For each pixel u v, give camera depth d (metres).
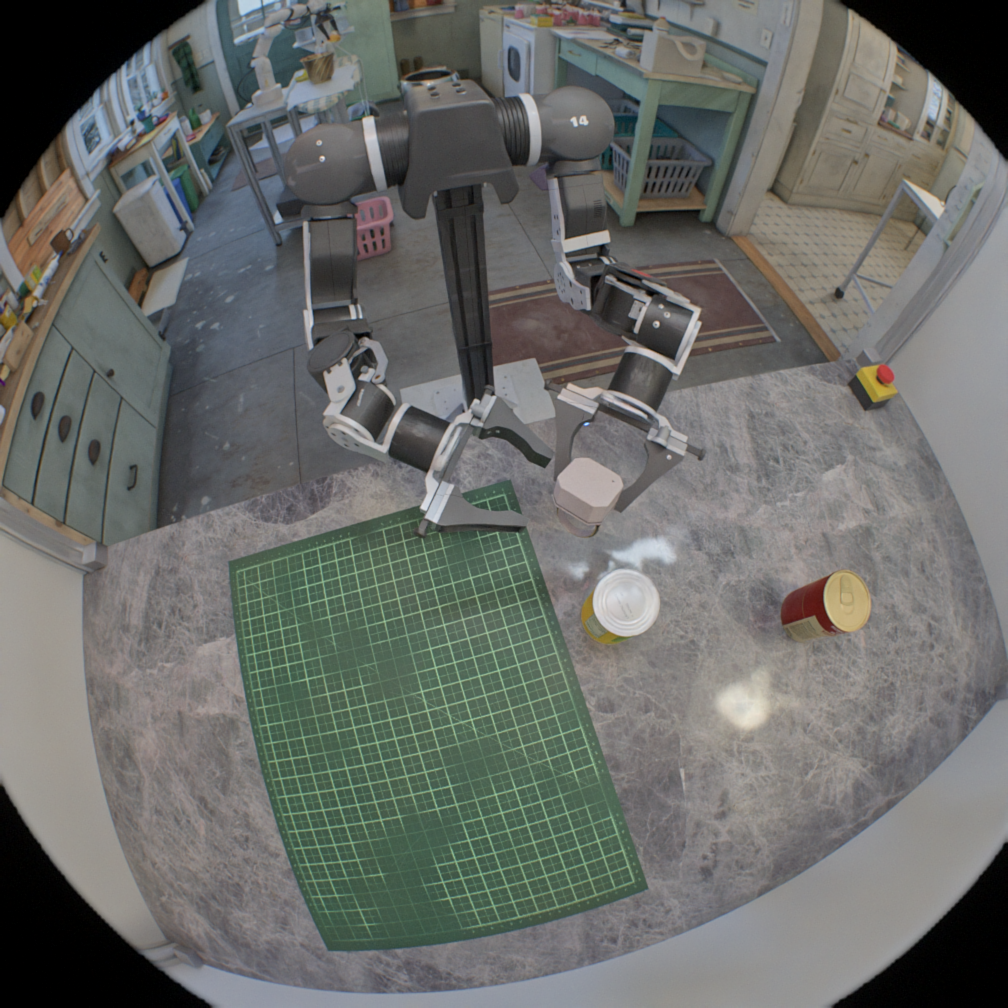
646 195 2.091
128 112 1.464
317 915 0.406
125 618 0.559
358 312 0.553
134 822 0.424
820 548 0.618
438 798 0.487
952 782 0.386
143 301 2.044
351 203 0.488
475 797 0.489
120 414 1.266
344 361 0.438
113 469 1.188
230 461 1.592
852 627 0.465
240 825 0.453
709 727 0.523
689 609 0.586
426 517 0.414
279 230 2.044
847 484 0.662
